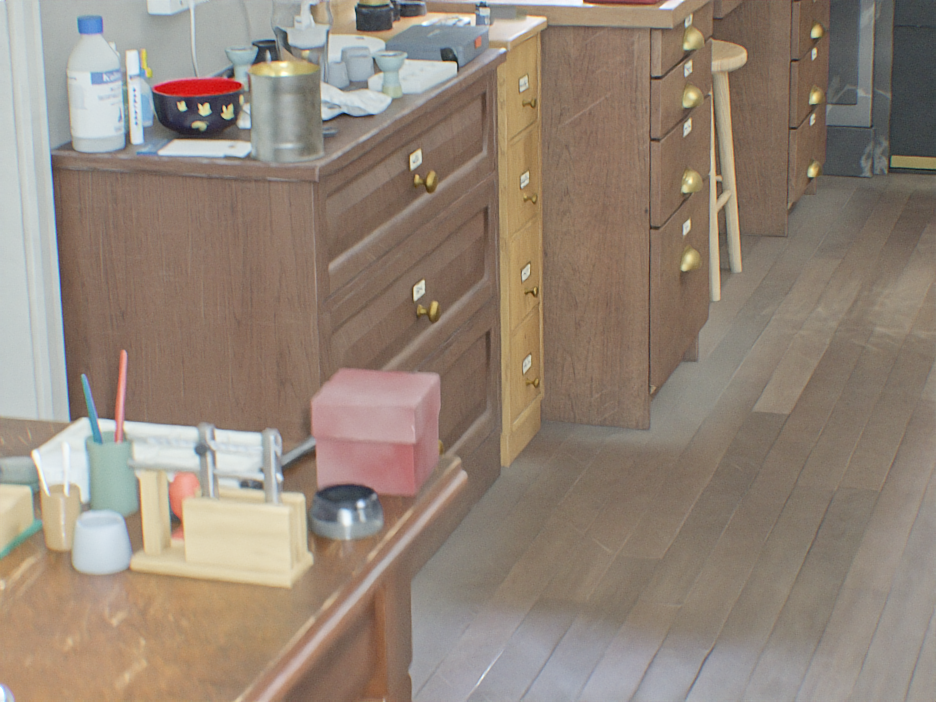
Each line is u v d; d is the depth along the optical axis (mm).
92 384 3350
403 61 3538
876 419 4393
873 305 5095
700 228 4582
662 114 4192
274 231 3195
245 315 3245
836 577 3693
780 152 5595
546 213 4296
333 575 1814
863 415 4416
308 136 3154
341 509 1880
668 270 4333
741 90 5579
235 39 3857
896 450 4234
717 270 5136
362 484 1922
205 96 3266
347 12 4117
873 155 6206
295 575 1803
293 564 1803
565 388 4385
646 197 4231
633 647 3460
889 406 4462
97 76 3202
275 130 3140
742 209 5663
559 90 4221
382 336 3482
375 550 1860
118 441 1944
